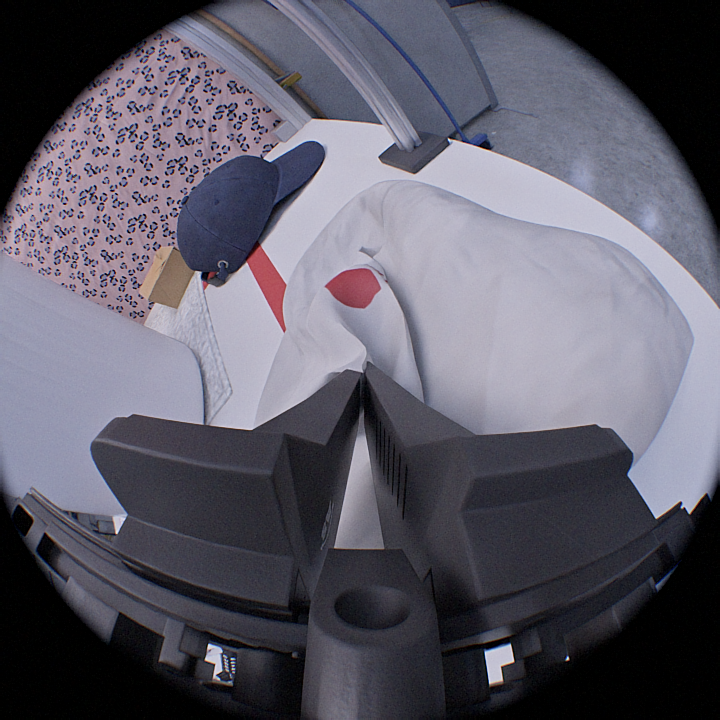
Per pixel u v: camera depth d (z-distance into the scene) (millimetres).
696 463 73
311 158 362
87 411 183
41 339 148
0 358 99
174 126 362
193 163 444
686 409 89
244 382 300
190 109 354
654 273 119
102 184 346
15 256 264
